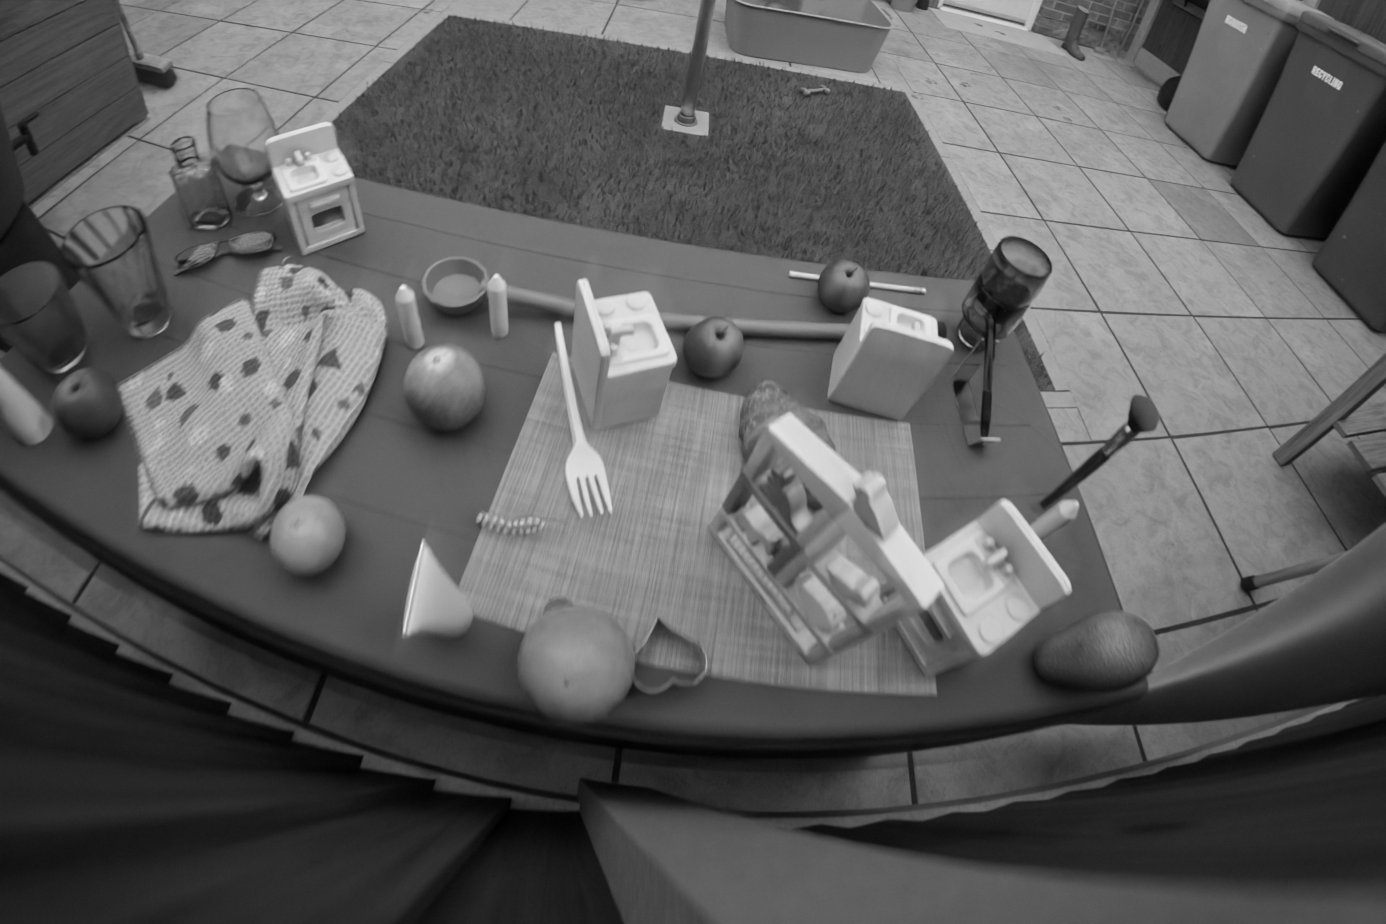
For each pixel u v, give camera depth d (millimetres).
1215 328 1387
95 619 475
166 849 85
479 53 2351
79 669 241
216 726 293
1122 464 993
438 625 258
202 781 149
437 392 423
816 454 300
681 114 2089
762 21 2590
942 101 2601
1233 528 812
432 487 405
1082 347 1318
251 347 450
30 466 298
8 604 292
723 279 676
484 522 382
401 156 1682
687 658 315
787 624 334
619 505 420
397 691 340
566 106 2058
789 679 304
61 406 315
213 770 182
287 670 545
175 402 398
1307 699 250
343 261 600
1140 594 726
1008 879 71
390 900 93
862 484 261
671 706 285
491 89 2110
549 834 272
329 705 522
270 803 146
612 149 1889
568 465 441
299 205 564
